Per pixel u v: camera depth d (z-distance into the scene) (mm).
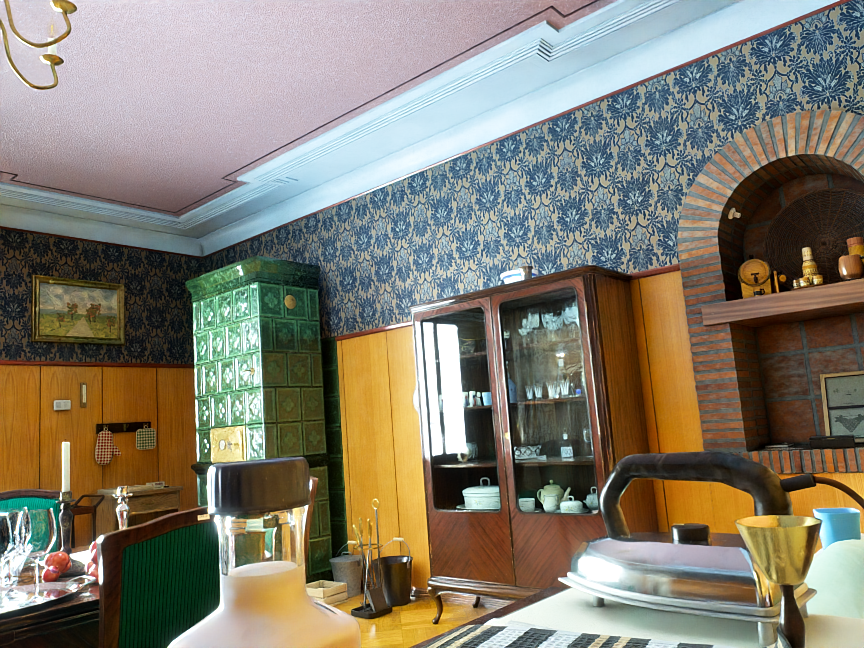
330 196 5433
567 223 4019
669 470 657
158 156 4649
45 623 1523
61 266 5637
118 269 5996
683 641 585
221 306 5147
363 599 4613
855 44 3097
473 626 666
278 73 3708
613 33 3510
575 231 3981
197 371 5317
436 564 3906
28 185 4977
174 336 6300
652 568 627
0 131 4126
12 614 1505
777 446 3388
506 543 3604
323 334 5401
